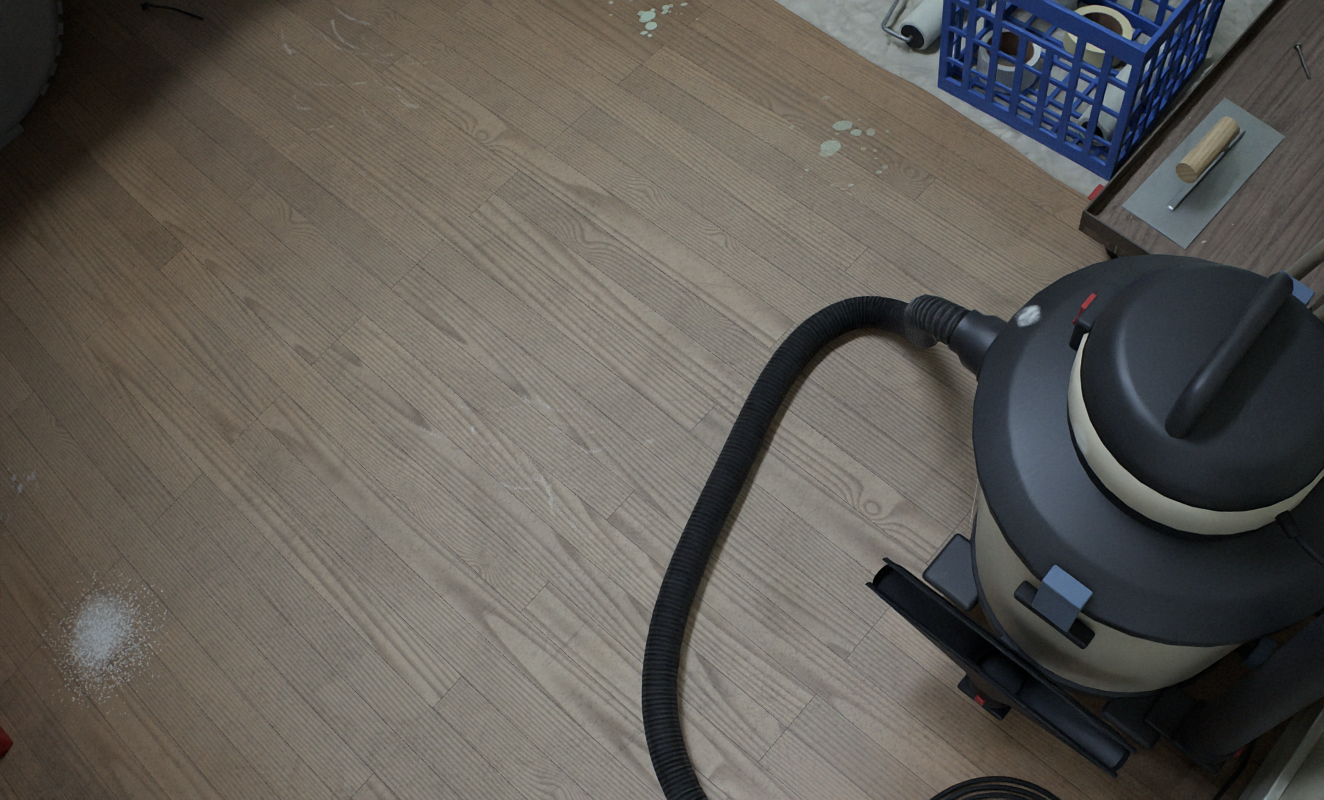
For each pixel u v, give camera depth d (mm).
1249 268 1495
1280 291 918
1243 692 1096
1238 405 933
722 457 1514
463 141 1785
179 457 1586
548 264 1687
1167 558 1013
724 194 1725
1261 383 939
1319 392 938
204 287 1698
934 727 1415
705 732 1420
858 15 1859
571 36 1864
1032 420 1069
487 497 1547
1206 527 976
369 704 1442
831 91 1798
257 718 1437
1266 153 1566
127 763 1417
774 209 1712
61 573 1522
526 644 1468
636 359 1620
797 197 1719
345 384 1621
